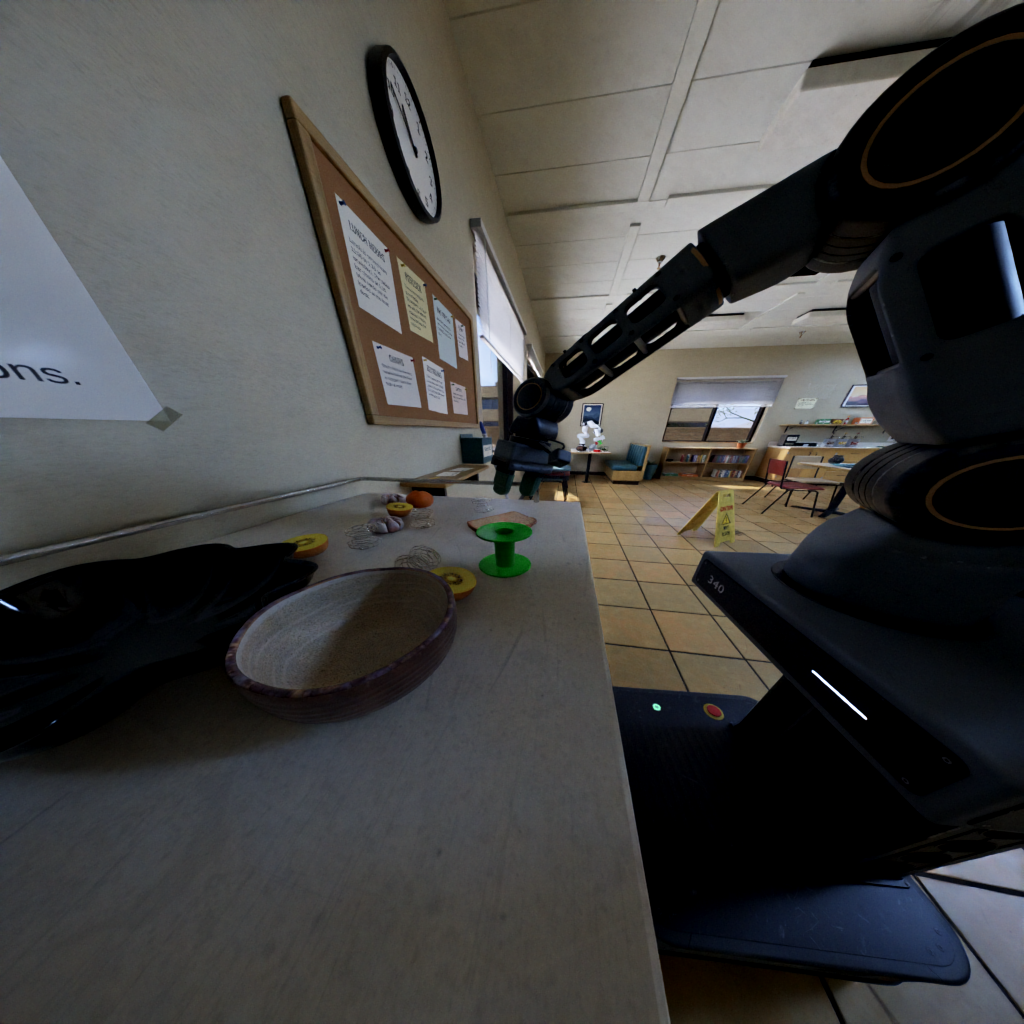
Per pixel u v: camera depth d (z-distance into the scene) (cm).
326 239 56.3
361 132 64.6
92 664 19.5
